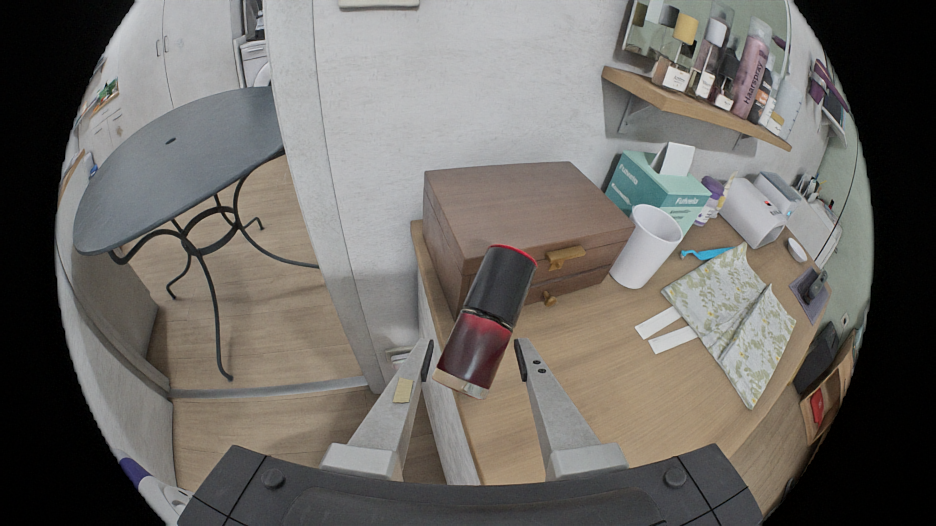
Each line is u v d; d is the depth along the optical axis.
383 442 0.082
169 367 0.810
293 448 0.753
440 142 0.377
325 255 0.455
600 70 0.354
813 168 0.899
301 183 0.358
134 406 0.471
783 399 0.903
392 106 0.325
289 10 0.214
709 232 0.517
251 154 0.577
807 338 0.326
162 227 1.326
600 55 0.338
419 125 0.352
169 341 0.886
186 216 1.419
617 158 0.481
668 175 0.400
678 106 0.282
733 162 0.598
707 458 0.051
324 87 0.284
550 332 0.326
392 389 0.111
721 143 0.532
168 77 1.264
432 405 0.639
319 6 0.223
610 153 0.469
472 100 0.347
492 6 0.269
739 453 0.759
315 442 0.784
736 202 0.534
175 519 0.057
